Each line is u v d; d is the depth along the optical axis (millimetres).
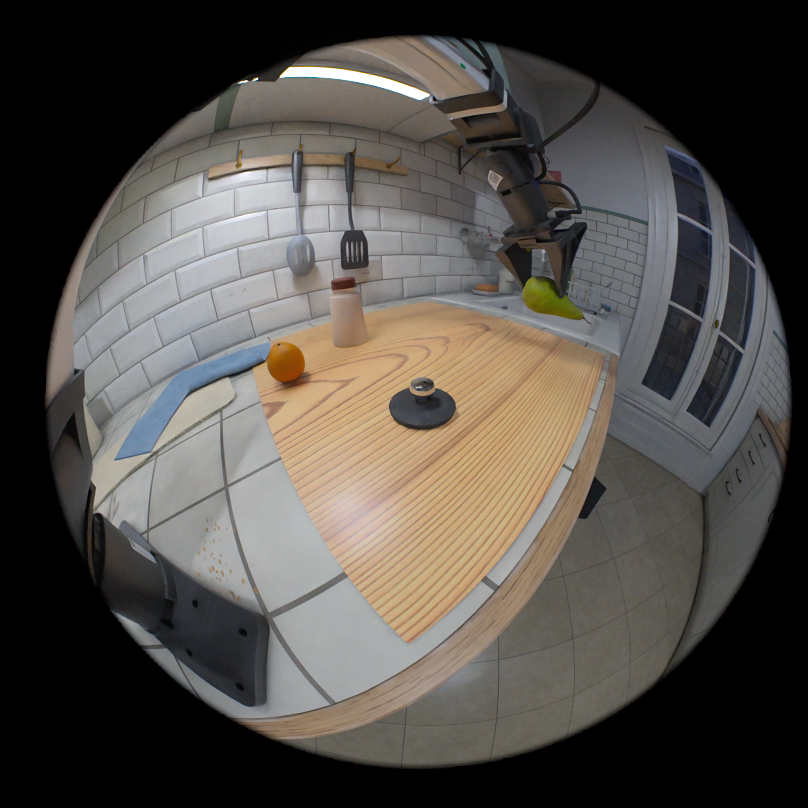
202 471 133
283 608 68
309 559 96
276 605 69
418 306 583
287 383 249
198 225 195
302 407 209
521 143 105
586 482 131
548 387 238
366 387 238
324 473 145
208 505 109
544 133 562
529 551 99
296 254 389
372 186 396
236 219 250
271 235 327
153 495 96
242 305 362
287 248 343
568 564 693
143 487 97
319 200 344
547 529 108
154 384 261
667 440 954
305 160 248
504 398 219
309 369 278
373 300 592
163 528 78
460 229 657
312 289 462
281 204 296
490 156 142
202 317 305
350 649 57
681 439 845
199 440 163
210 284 287
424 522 118
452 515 121
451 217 607
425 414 185
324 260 445
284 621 62
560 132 64
